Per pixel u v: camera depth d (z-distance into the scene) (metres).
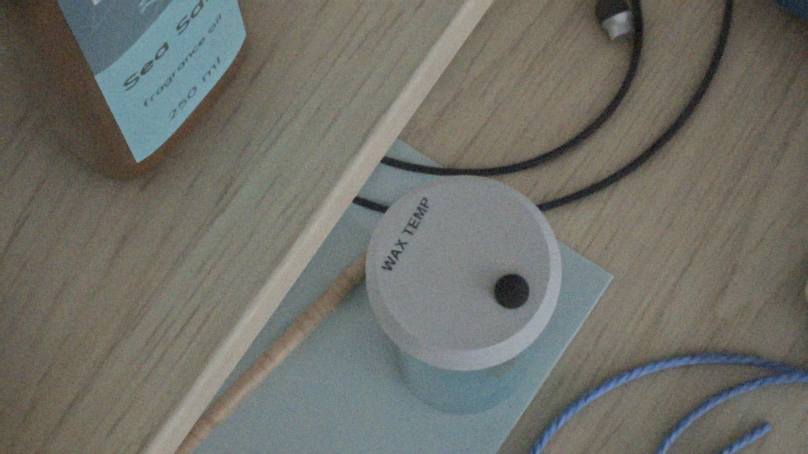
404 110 0.486
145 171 0.473
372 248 0.722
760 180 0.868
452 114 0.878
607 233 0.863
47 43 0.388
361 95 0.480
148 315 0.467
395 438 0.840
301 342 0.852
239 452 0.840
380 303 0.716
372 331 0.852
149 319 0.467
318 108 0.479
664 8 0.889
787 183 0.868
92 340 0.466
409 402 0.844
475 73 0.883
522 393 0.844
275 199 0.474
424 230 0.721
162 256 0.471
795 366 0.847
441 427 0.841
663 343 0.850
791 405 0.843
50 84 0.415
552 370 0.848
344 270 0.859
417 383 0.814
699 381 0.846
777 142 0.872
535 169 0.871
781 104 0.877
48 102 0.435
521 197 0.726
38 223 0.473
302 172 0.475
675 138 0.874
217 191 0.474
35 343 0.466
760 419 0.841
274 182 0.475
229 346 0.466
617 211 0.866
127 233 0.472
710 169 0.870
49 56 0.395
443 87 0.882
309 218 0.472
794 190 0.867
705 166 0.870
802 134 0.873
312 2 0.486
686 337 0.851
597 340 0.851
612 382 0.842
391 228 0.722
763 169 0.869
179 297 0.468
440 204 0.724
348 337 0.852
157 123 0.453
